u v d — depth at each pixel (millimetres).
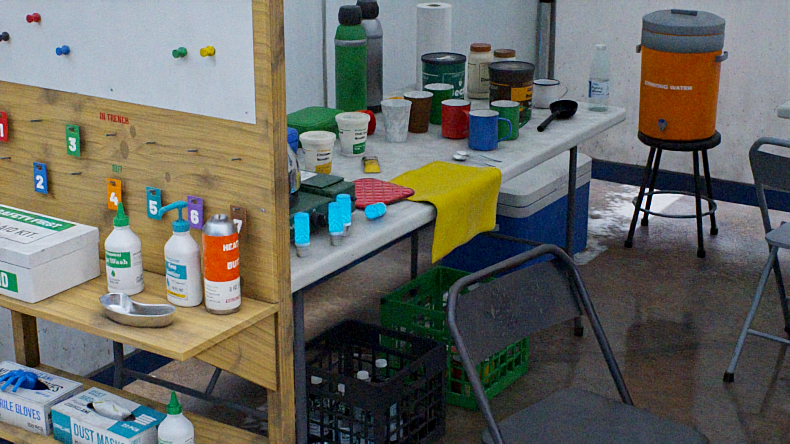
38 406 2775
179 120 2601
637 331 4366
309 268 2847
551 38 5530
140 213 2732
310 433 3568
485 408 2645
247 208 2566
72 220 2853
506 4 5231
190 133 2594
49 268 2617
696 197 5009
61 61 2736
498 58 4181
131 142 2690
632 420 2822
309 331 4366
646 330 4374
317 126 3731
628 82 5394
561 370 4081
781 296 4256
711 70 4852
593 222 5421
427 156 3664
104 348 3607
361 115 3674
